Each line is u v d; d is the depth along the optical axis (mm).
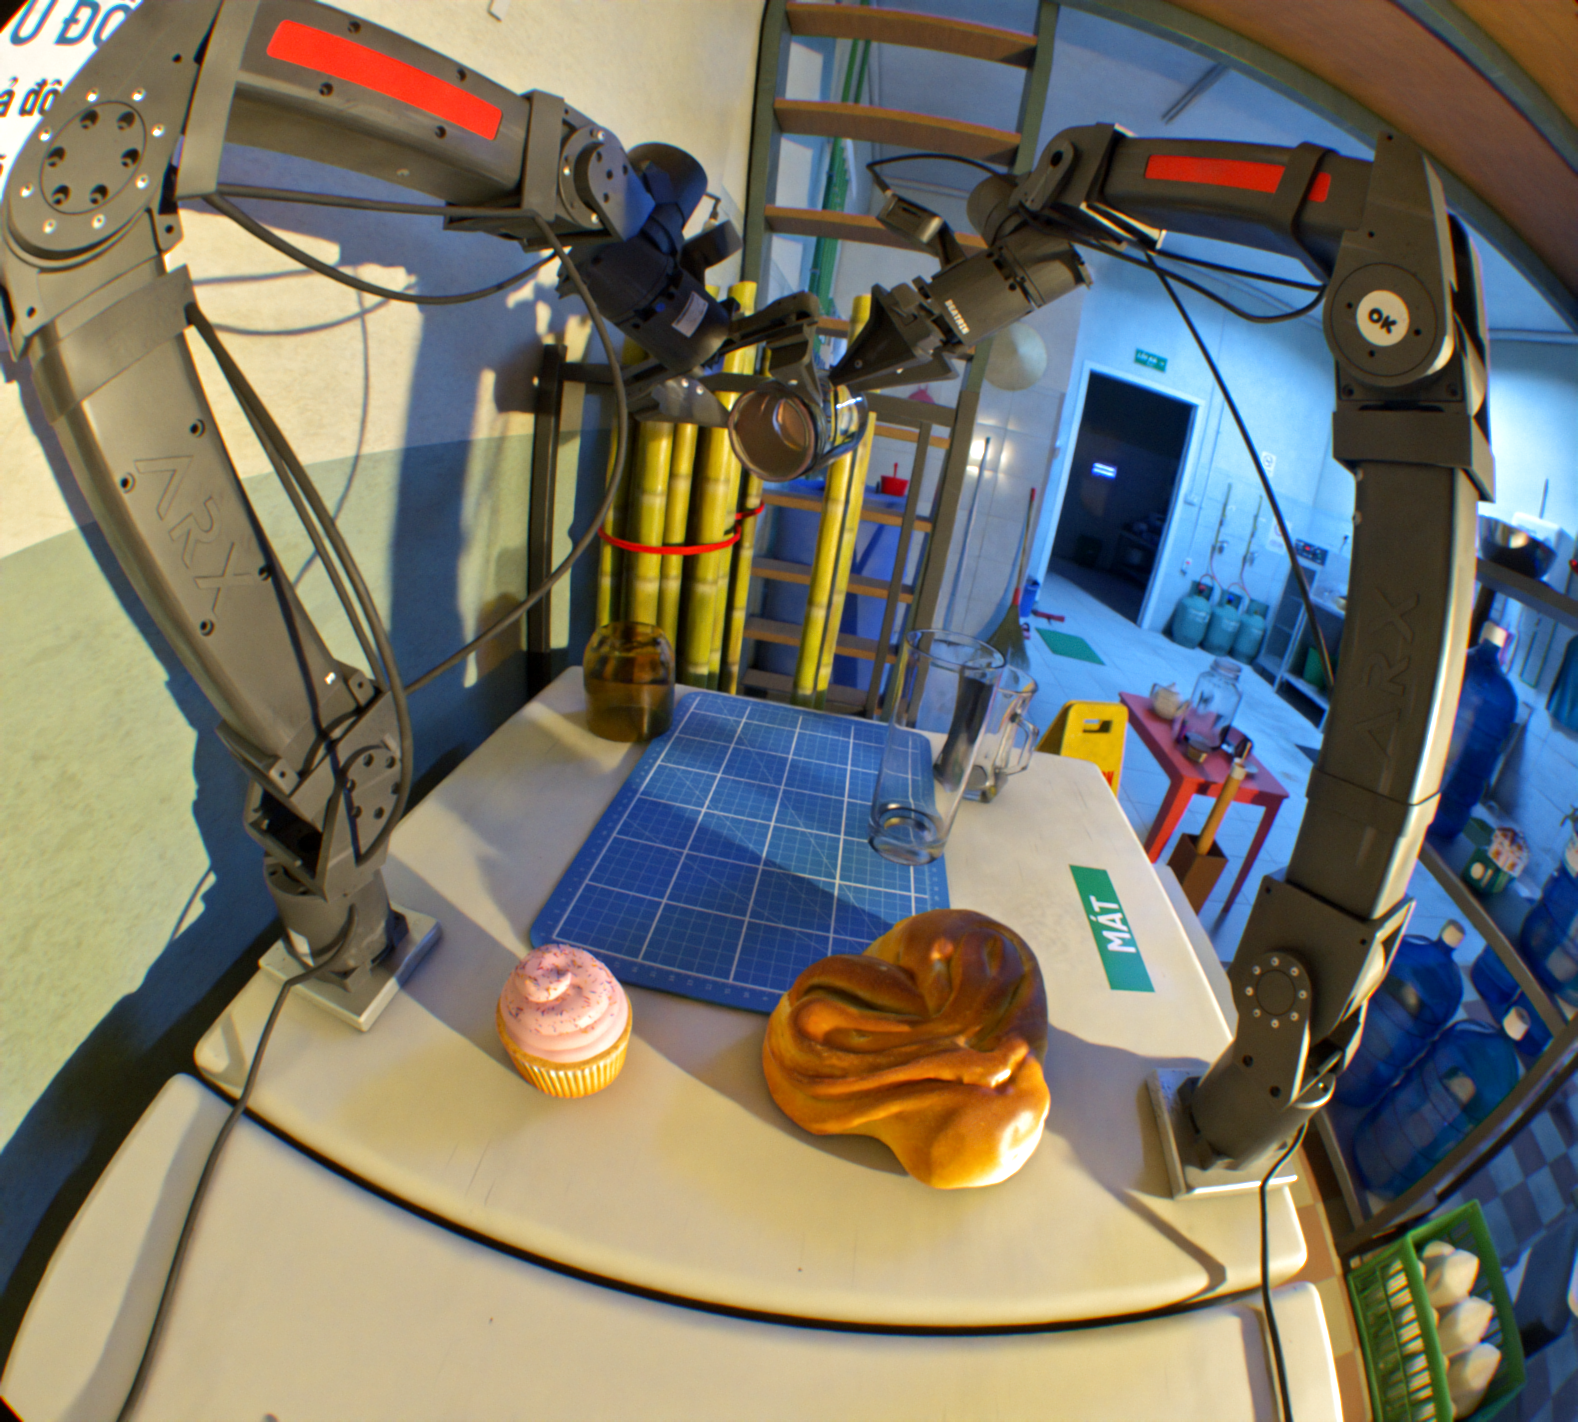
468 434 507
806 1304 177
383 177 173
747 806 471
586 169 226
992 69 2077
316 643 205
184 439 125
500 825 406
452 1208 183
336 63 97
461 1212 183
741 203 1094
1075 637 4506
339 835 223
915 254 2923
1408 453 150
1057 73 1943
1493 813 2128
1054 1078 287
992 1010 269
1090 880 448
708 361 391
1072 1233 205
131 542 119
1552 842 1773
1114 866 469
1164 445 7562
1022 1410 131
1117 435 7620
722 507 727
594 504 839
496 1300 151
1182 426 7312
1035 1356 153
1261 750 3147
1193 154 202
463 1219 182
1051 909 414
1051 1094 277
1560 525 1772
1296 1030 187
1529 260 550
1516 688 2212
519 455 609
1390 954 191
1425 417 139
